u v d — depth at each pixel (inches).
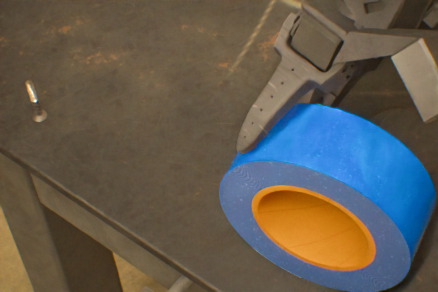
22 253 46.75
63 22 37.77
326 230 30.91
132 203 33.24
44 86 36.17
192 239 32.35
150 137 34.64
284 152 27.62
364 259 29.16
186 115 35.05
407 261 28.35
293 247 30.52
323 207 31.30
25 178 40.39
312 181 27.52
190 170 33.80
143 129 34.84
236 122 34.74
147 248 32.56
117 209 33.16
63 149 34.61
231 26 37.11
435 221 32.12
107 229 37.98
